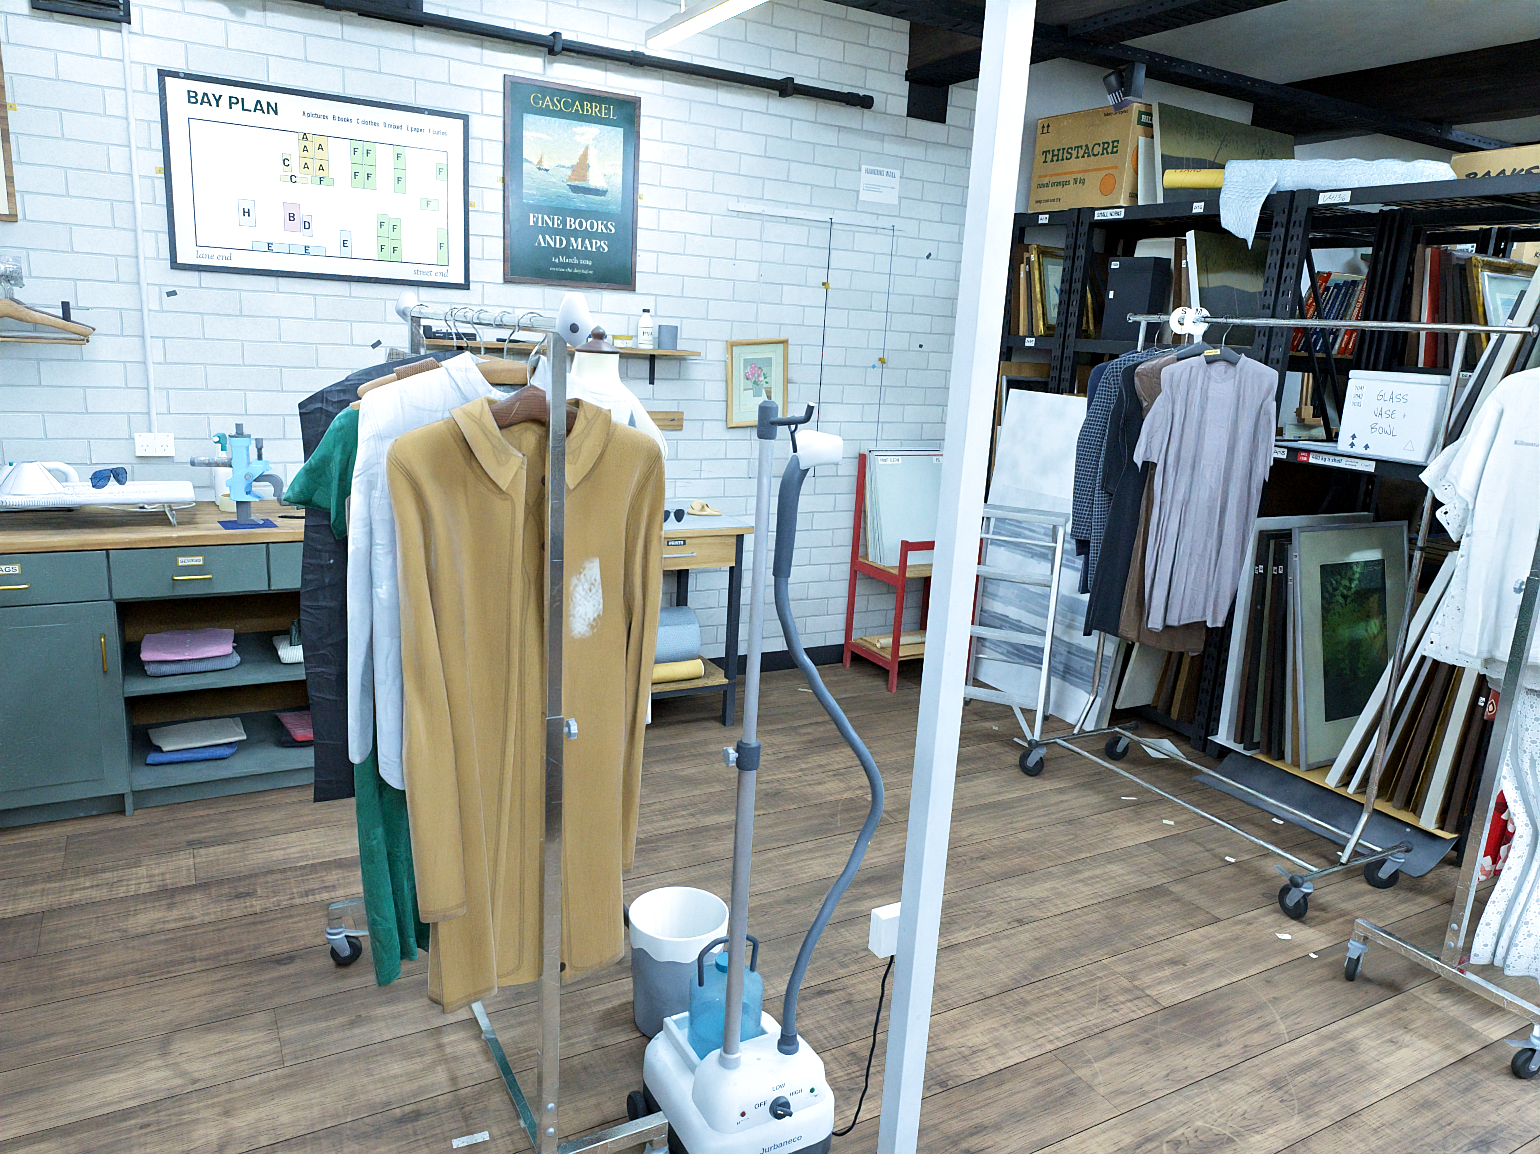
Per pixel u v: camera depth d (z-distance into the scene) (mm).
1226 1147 2273
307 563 2087
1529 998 2881
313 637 2121
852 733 2019
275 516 3625
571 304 1518
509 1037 2476
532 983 2680
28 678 3159
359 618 1754
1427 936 3162
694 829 3542
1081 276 4914
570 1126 2218
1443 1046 2655
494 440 1681
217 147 3602
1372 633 4284
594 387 1916
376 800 2155
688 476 4753
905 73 4815
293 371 3879
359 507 1722
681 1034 2205
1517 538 2582
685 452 4719
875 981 2776
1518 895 2719
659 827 3541
